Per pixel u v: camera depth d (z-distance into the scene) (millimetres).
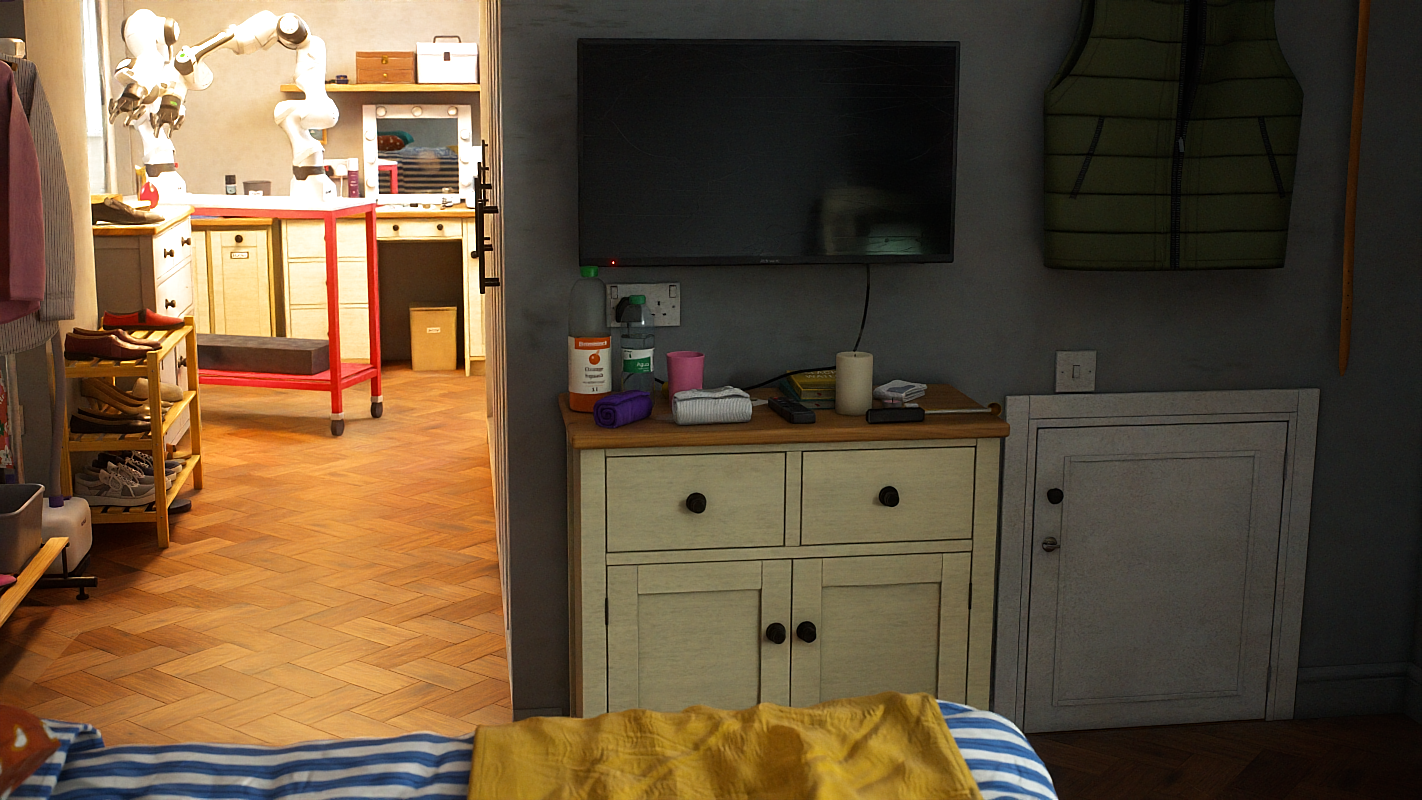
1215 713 3649
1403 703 3715
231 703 3748
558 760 1881
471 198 7542
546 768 1863
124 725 3616
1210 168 3283
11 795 1727
